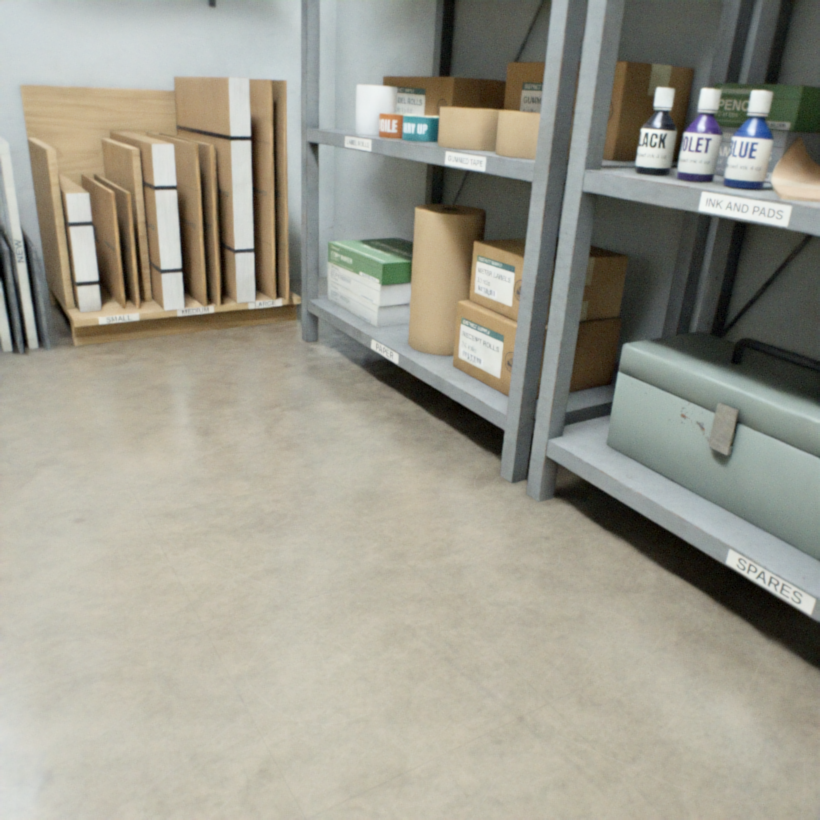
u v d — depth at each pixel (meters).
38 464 1.303
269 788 0.722
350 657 0.898
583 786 0.742
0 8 1.939
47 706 0.800
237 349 1.931
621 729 0.814
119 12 2.088
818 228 0.785
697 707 0.849
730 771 0.767
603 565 1.106
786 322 1.270
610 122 1.269
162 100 2.215
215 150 1.965
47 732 0.768
